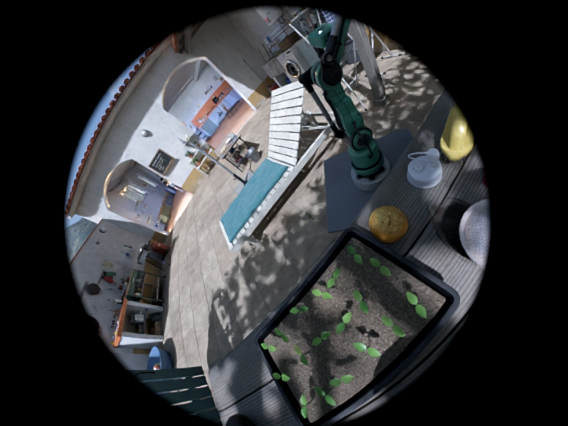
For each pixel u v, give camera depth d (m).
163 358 1.888
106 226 3.845
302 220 1.565
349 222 0.546
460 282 0.175
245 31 3.190
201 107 8.705
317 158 1.815
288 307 0.307
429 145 0.284
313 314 0.273
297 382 0.228
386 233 0.261
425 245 0.231
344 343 0.218
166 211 6.468
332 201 0.632
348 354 0.206
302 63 2.757
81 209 3.427
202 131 8.976
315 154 1.870
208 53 3.298
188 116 8.614
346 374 0.190
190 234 3.598
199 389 1.189
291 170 1.525
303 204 1.648
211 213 3.229
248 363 0.345
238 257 1.980
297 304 0.302
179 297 2.661
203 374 1.381
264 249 1.737
